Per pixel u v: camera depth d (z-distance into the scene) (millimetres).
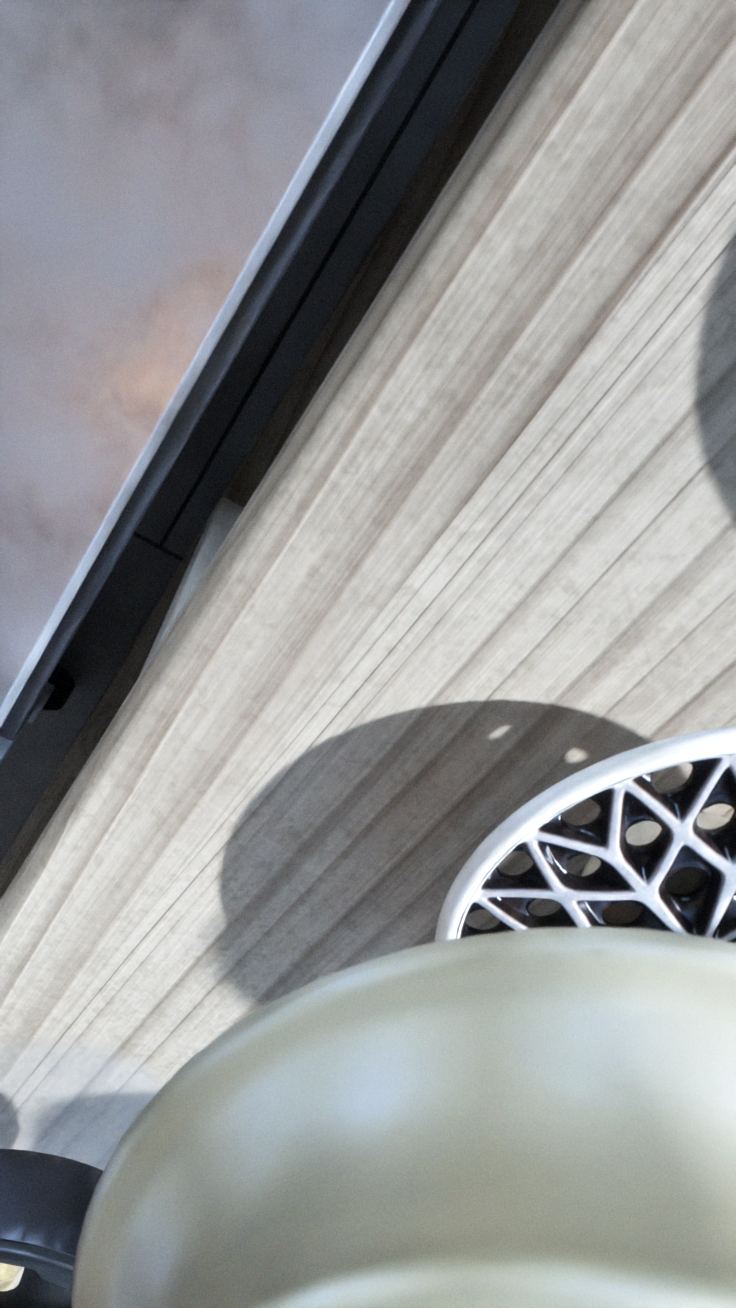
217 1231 73
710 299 189
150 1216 90
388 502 221
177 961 324
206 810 282
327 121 152
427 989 84
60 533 200
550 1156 59
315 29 145
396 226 672
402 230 673
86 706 1033
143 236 165
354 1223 56
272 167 157
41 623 213
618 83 170
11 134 158
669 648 236
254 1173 77
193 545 835
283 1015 91
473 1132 65
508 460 212
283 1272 52
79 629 976
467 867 251
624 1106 67
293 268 756
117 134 156
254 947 316
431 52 666
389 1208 56
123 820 288
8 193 163
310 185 581
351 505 222
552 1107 67
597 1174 56
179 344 175
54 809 1036
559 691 246
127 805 284
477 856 248
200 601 243
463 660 243
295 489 221
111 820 289
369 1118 73
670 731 250
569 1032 76
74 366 179
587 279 189
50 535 200
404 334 199
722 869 236
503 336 197
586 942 83
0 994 345
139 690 262
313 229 738
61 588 207
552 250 187
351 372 205
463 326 197
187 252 165
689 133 173
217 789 277
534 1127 64
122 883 304
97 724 961
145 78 151
